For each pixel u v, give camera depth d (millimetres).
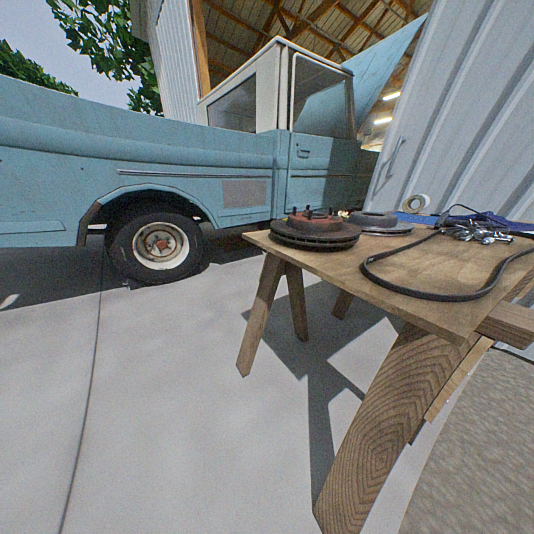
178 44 3807
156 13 4237
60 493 676
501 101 1065
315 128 3216
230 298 1590
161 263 1742
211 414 831
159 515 625
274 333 1250
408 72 1290
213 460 713
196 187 1496
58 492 678
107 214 1676
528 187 1038
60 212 1159
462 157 1170
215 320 1344
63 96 1037
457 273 457
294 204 2128
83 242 1252
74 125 1079
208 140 1428
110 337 1195
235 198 1712
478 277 442
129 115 1167
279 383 954
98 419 826
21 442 788
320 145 2026
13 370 1030
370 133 2189
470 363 374
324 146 2062
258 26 5548
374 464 494
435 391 408
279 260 788
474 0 1104
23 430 817
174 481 675
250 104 2749
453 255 563
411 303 341
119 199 1556
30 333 1233
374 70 2778
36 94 1002
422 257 544
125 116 1160
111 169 1202
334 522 576
